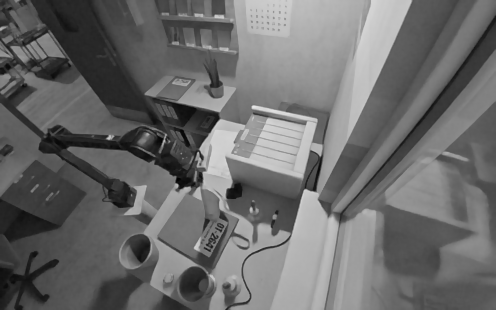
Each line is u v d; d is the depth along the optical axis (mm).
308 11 1077
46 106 3138
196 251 847
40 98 3317
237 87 1725
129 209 1037
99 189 2095
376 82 347
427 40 267
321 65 1297
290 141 955
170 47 1641
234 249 861
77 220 1883
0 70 4144
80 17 1568
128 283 1542
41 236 1783
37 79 3799
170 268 822
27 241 1749
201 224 919
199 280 770
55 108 3076
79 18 1580
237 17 1249
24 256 1658
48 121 2878
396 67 314
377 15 484
